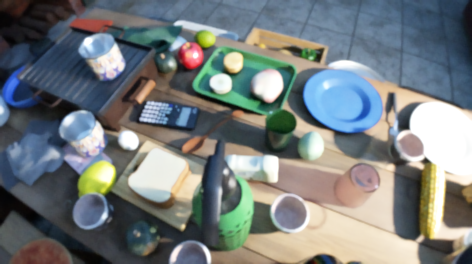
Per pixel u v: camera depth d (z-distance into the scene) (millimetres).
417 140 575
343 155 624
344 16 2128
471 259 399
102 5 2374
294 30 2036
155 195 530
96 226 497
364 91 710
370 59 1839
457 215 528
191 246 488
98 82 633
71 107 646
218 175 258
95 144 608
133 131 684
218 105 720
